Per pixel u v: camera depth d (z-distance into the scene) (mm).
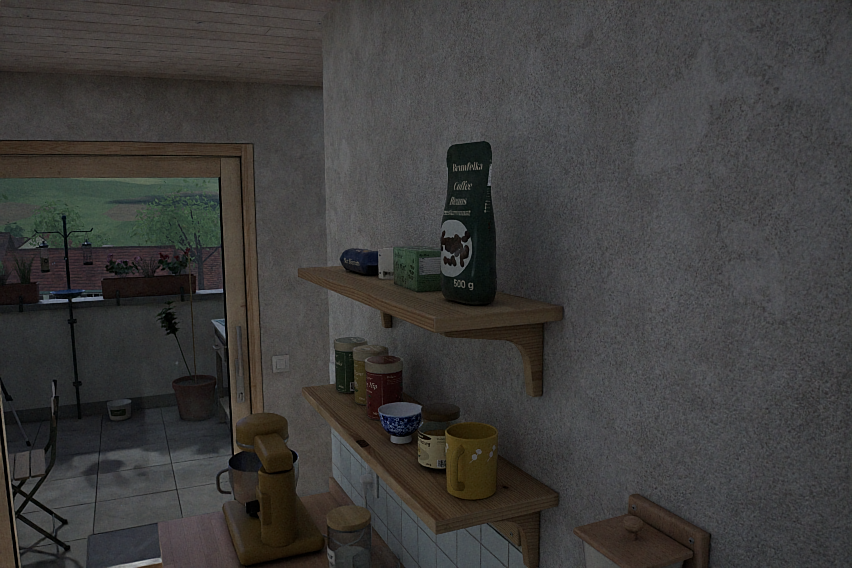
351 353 1552
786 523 660
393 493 1682
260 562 1732
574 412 977
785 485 659
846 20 572
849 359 591
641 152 819
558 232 987
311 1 1846
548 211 1007
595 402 931
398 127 1518
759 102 661
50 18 1942
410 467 1127
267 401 3304
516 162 1079
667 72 771
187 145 3020
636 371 851
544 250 1023
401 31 1470
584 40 904
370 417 1376
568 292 974
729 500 725
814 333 622
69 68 2674
